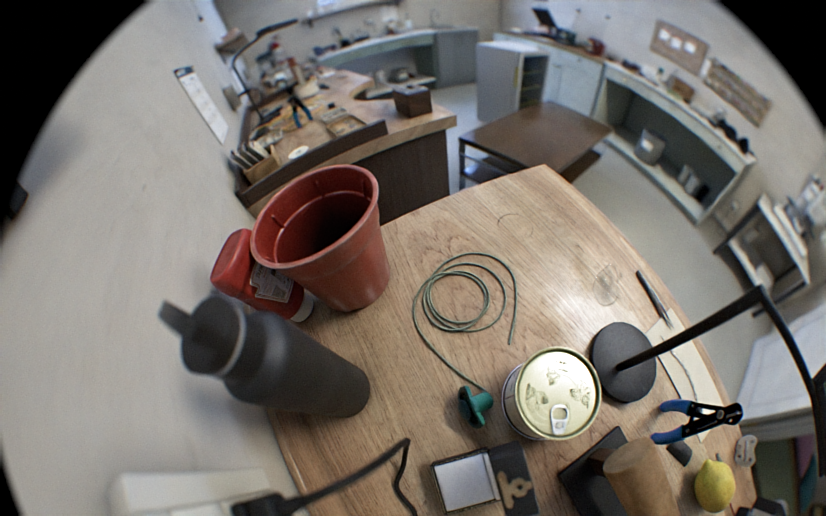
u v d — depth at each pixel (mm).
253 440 221
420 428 319
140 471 82
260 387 149
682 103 795
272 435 258
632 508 175
